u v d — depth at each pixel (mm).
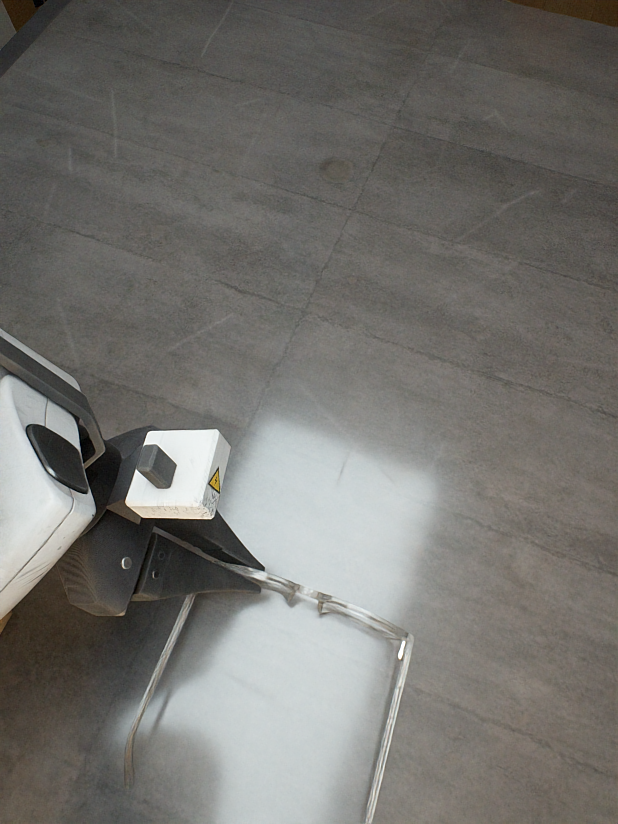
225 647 392
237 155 578
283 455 448
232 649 392
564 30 656
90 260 525
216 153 579
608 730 371
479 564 414
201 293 510
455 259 525
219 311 503
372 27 659
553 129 592
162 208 550
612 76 624
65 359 484
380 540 421
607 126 593
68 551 276
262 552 418
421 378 475
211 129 593
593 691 381
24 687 383
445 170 569
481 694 380
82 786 360
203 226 541
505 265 522
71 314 502
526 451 449
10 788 359
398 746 368
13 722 374
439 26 659
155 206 551
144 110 605
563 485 438
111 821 352
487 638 394
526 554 417
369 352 485
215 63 634
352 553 418
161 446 255
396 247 530
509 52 640
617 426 457
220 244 532
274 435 455
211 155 578
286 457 448
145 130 593
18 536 188
